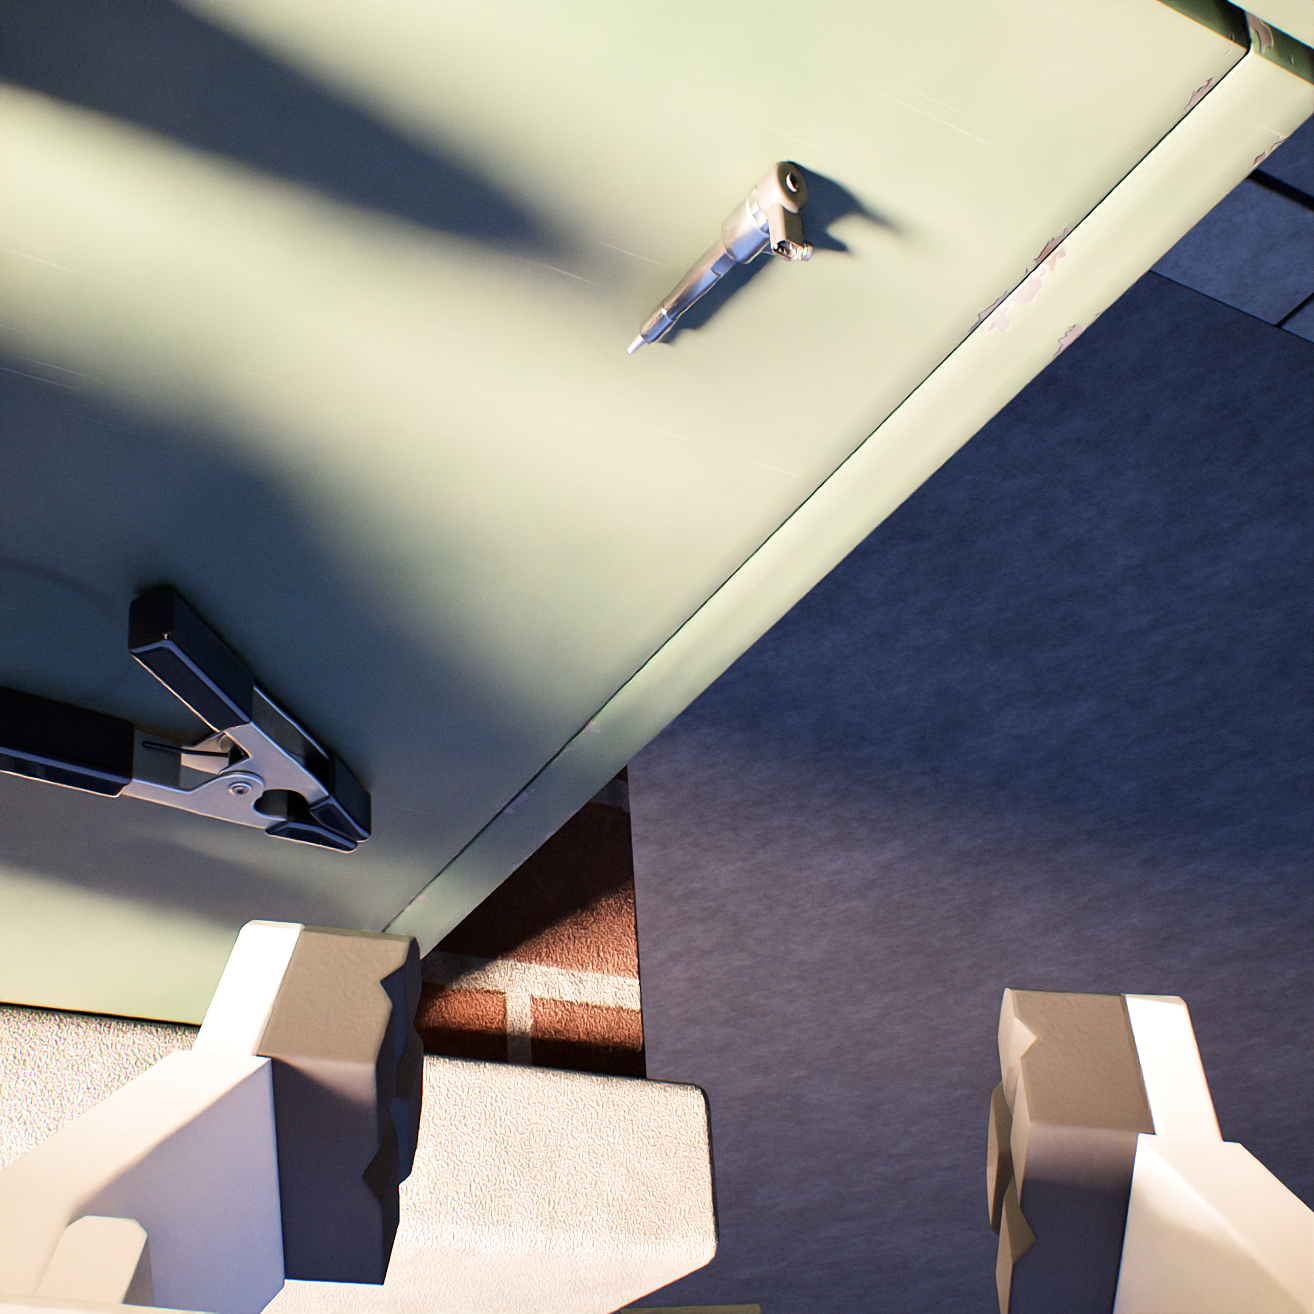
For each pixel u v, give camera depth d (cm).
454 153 31.8
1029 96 31.9
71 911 56.2
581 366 36.8
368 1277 14.6
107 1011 63.2
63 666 44.4
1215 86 32.2
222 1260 13.9
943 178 33.4
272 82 30.1
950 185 33.5
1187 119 32.8
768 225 32.6
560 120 31.4
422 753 49.8
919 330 36.9
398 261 33.9
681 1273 73.8
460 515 40.7
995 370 38.1
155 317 34.5
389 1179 14.6
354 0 28.9
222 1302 14.0
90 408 36.5
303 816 49.3
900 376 38.1
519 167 32.2
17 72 29.4
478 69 30.3
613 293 35.1
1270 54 31.8
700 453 39.6
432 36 29.6
